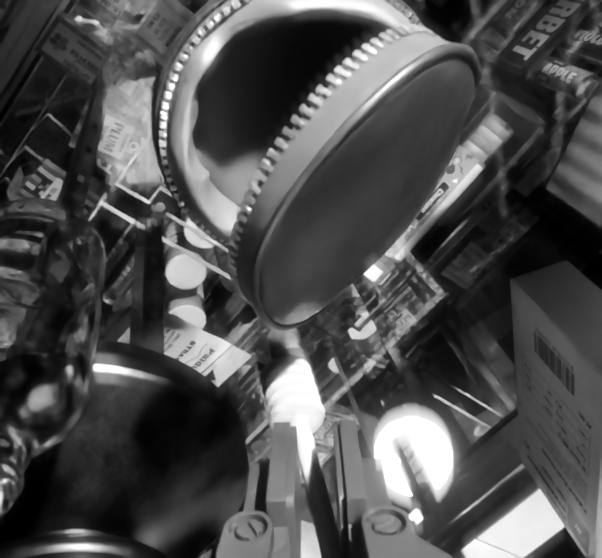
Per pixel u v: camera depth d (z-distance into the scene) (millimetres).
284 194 113
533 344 226
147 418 198
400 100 114
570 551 1596
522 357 242
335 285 164
